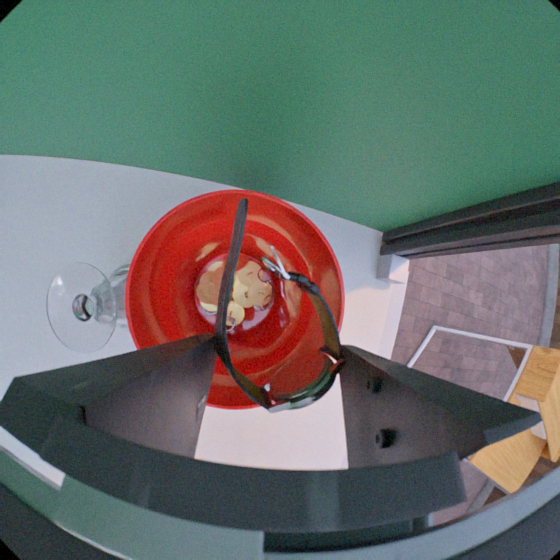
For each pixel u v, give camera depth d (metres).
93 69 0.114
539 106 0.071
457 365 1.536
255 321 0.353
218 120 0.191
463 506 1.717
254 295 0.334
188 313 0.298
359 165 0.221
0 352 0.255
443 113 0.120
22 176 0.267
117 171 0.312
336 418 0.384
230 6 0.076
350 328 0.388
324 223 0.379
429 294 1.464
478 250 0.235
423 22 0.064
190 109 0.177
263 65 0.121
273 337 0.292
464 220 0.229
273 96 0.151
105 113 0.178
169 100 0.164
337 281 0.212
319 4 0.071
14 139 0.202
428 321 1.464
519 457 0.782
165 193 0.330
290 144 0.213
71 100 0.148
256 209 0.220
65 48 0.082
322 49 0.101
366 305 0.393
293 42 0.099
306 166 0.250
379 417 0.066
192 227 0.227
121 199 0.315
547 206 0.132
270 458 0.361
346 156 0.212
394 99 0.125
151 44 0.100
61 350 0.292
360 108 0.144
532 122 0.085
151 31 0.089
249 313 0.351
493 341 0.983
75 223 0.299
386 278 0.367
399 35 0.077
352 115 0.154
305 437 0.373
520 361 0.886
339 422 0.385
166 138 0.231
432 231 0.290
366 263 0.393
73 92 0.136
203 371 0.095
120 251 0.317
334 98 0.141
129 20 0.076
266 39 0.099
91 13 0.061
